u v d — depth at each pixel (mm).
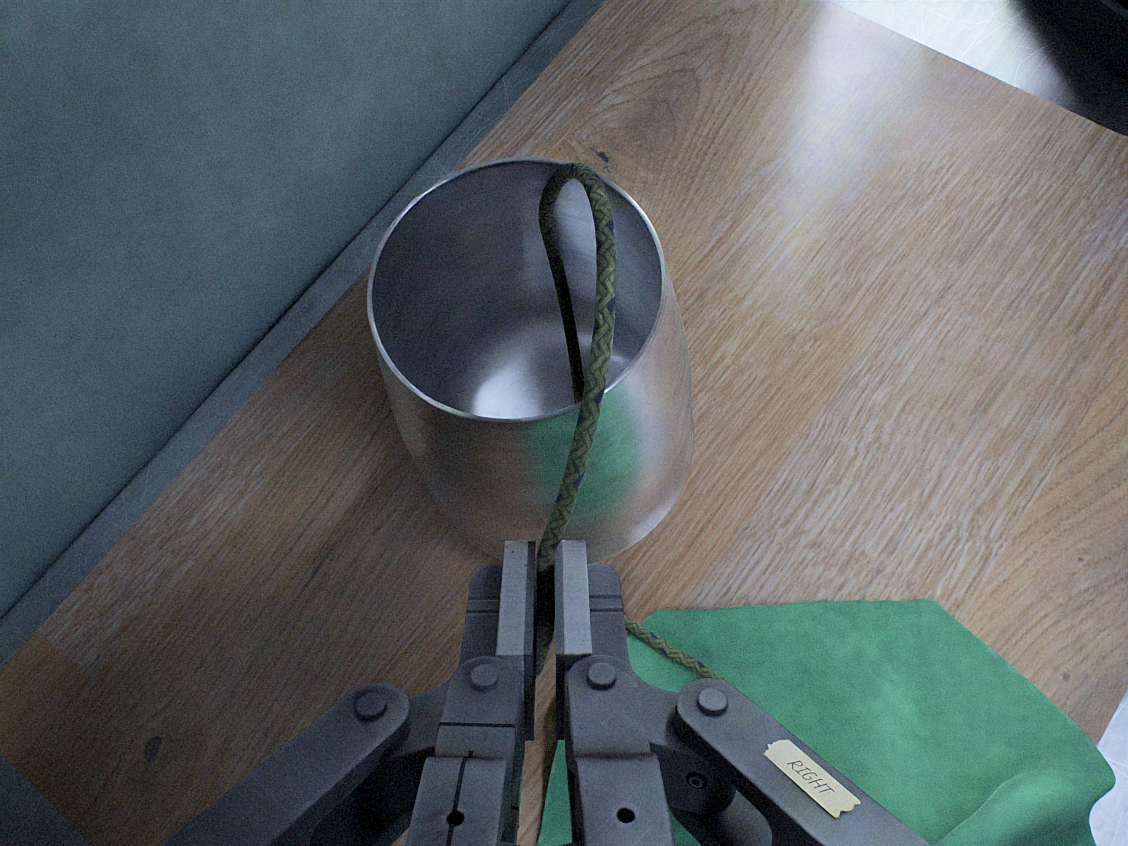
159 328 286
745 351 310
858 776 252
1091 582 274
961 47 354
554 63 363
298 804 124
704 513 290
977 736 258
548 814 259
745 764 131
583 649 154
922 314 310
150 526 303
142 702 281
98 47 215
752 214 330
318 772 129
